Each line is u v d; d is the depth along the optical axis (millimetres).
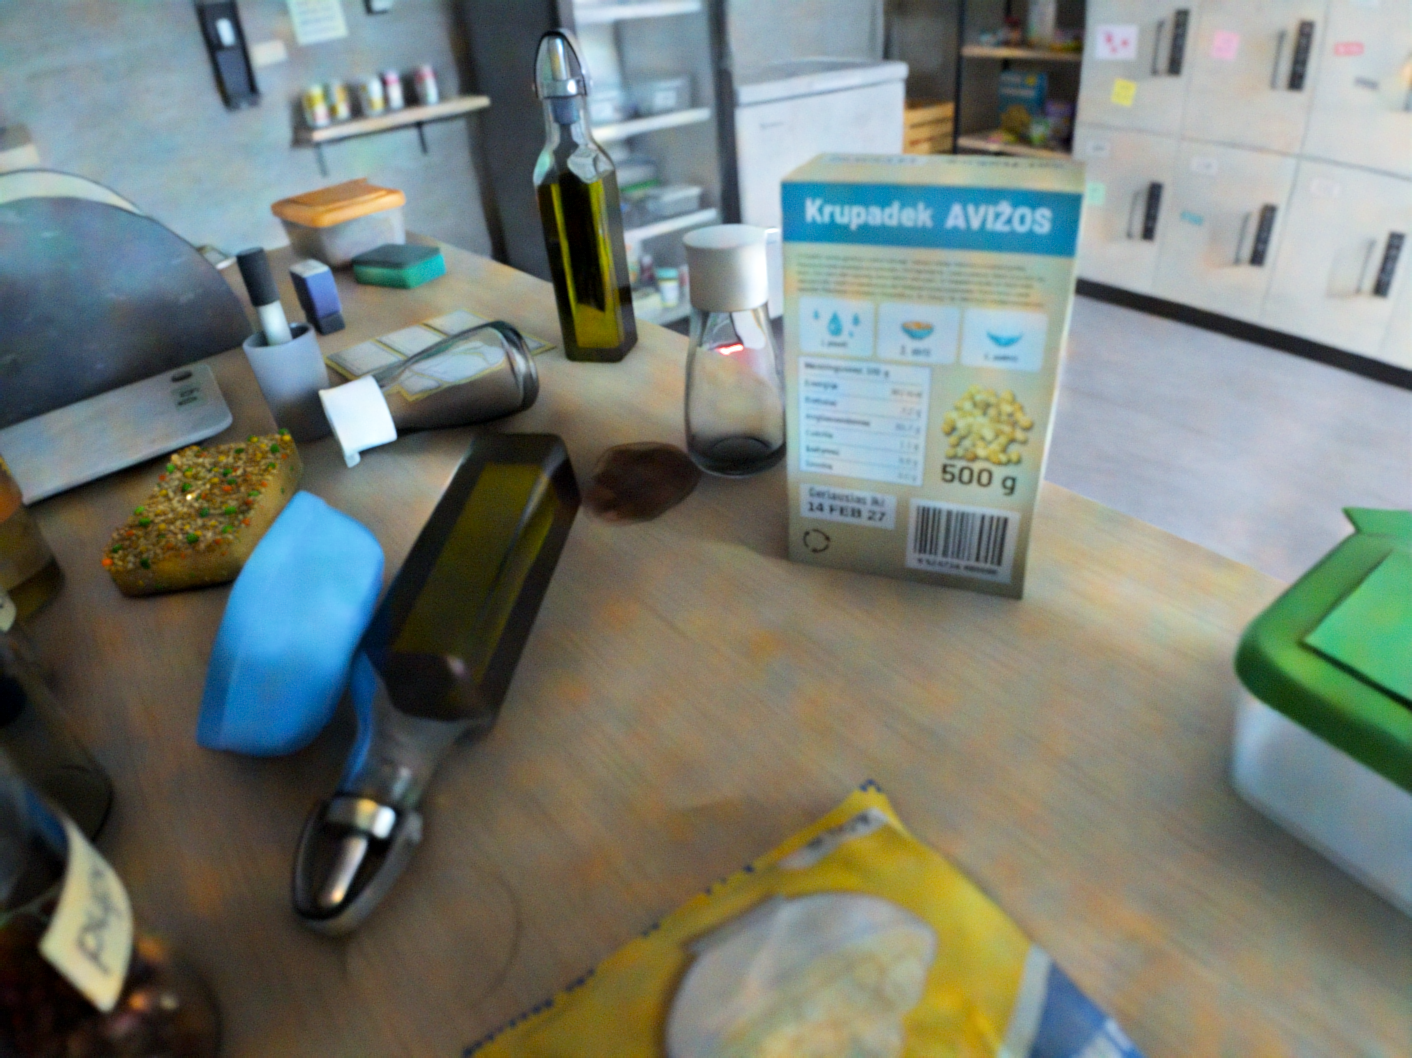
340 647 311
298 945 272
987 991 211
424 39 2477
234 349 767
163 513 466
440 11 2470
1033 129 3202
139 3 1936
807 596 412
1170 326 2973
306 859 286
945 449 368
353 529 342
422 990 259
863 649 379
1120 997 243
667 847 300
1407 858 269
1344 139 2264
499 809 317
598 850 300
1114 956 254
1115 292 3138
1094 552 427
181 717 366
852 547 417
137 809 322
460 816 316
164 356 725
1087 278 3131
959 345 339
